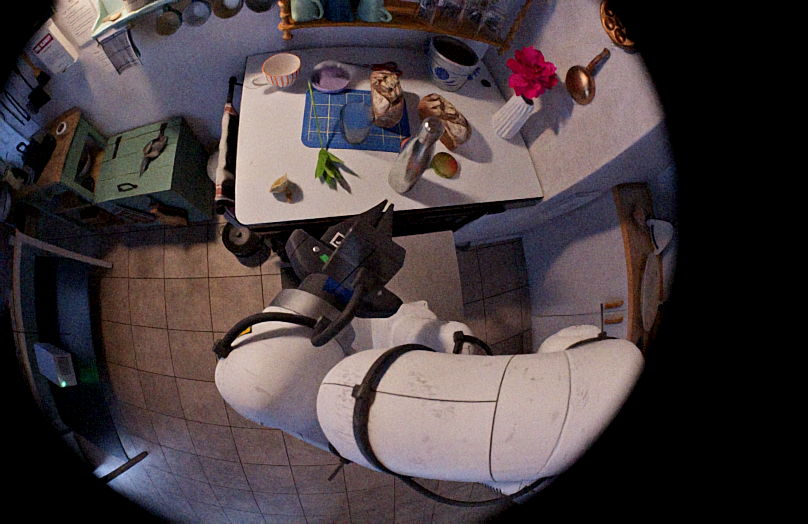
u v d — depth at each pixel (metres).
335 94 0.759
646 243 0.514
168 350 1.212
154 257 1.371
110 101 0.819
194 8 0.525
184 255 1.382
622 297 0.525
